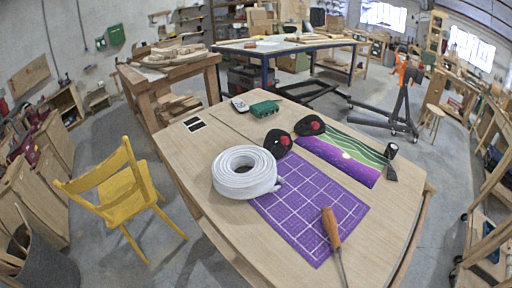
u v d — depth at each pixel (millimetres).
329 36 2235
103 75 3013
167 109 2096
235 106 806
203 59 1455
